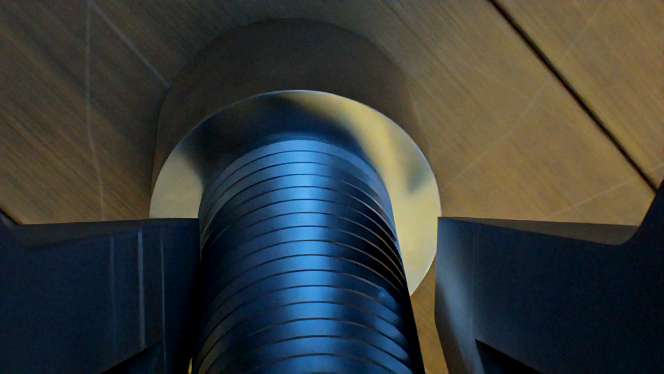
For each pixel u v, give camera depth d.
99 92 0.162
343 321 0.114
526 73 0.164
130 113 0.163
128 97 0.162
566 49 0.163
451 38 0.161
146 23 0.158
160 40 0.159
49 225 0.110
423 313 0.178
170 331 0.121
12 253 0.078
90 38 0.159
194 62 0.158
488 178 0.170
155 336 0.115
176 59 0.161
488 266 0.113
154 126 0.164
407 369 0.114
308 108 0.142
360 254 0.126
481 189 0.170
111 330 0.101
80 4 0.157
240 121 0.142
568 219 0.173
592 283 0.086
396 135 0.144
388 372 0.111
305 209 0.132
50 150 0.165
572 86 0.165
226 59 0.152
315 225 0.129
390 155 0.145
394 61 0.162
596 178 0.171
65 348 0.089
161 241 0.117
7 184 0.166
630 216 0.173
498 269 0.110
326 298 0.118
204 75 0.152
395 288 0.125
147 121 0.164
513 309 0.105
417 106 0.165
